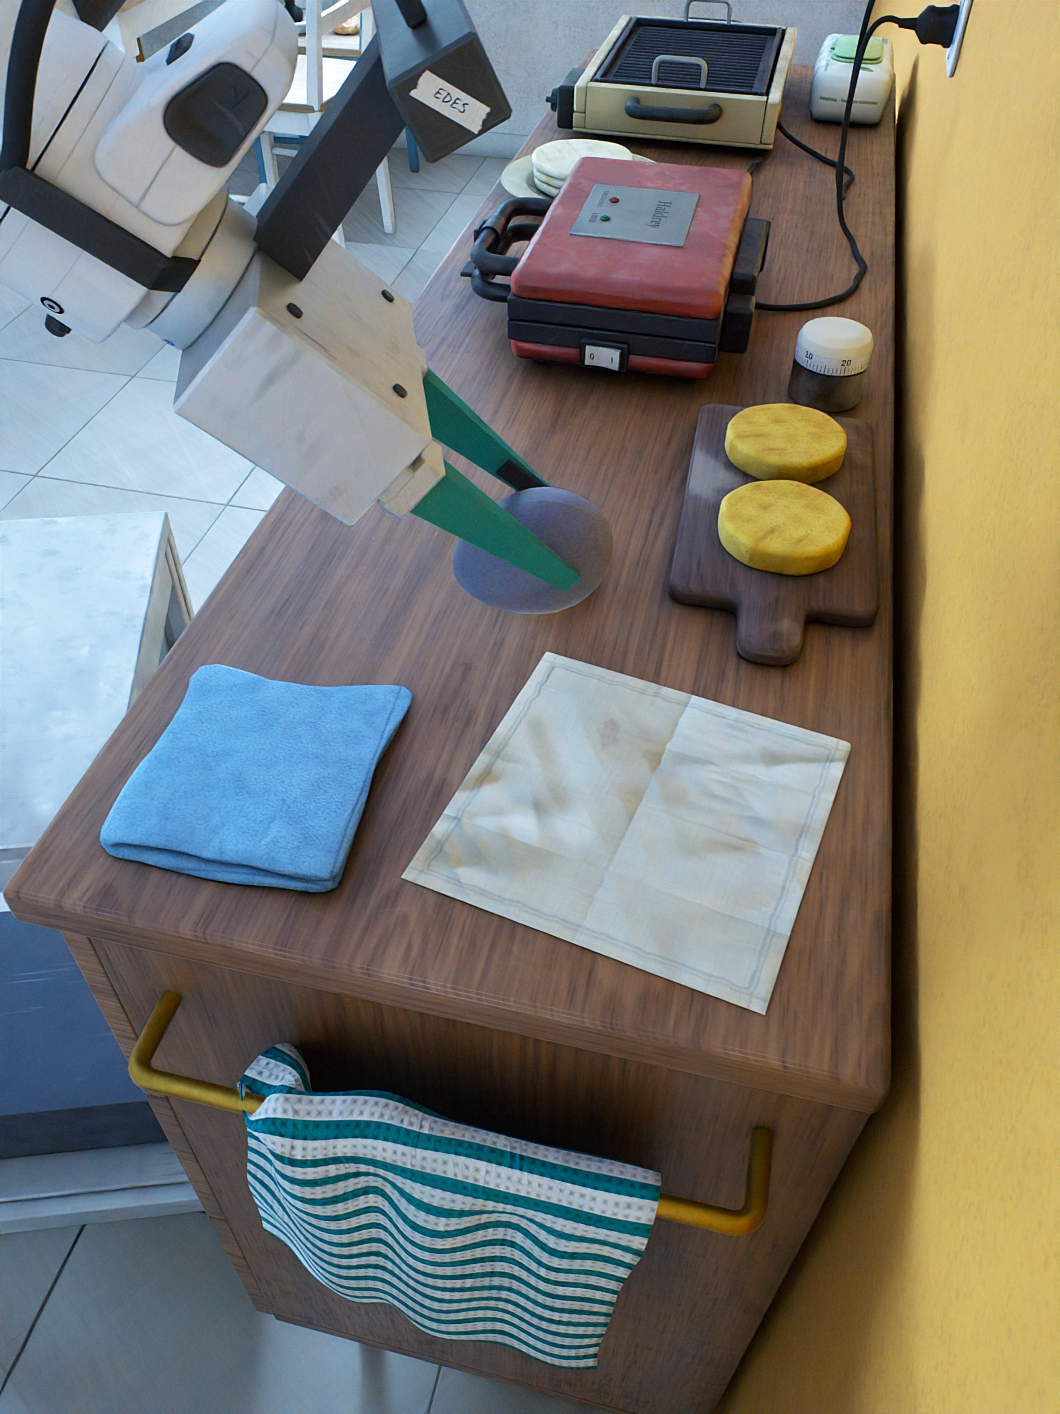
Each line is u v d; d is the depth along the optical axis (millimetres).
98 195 349
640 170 1072
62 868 590
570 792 630
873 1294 534
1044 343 530
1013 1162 375
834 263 1143
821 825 615
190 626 730
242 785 612
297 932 563
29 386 2685
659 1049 528
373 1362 1205
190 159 352
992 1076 413
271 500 2355
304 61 3058
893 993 608
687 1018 531
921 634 714
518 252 1155
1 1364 1200
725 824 614
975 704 539
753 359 996
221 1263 1275
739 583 742
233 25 341
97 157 344
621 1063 567
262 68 340
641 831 611
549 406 934
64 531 1000
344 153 377
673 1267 747
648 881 587
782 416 855
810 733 665
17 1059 1184
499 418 920
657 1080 571
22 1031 1207
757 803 626
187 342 403
